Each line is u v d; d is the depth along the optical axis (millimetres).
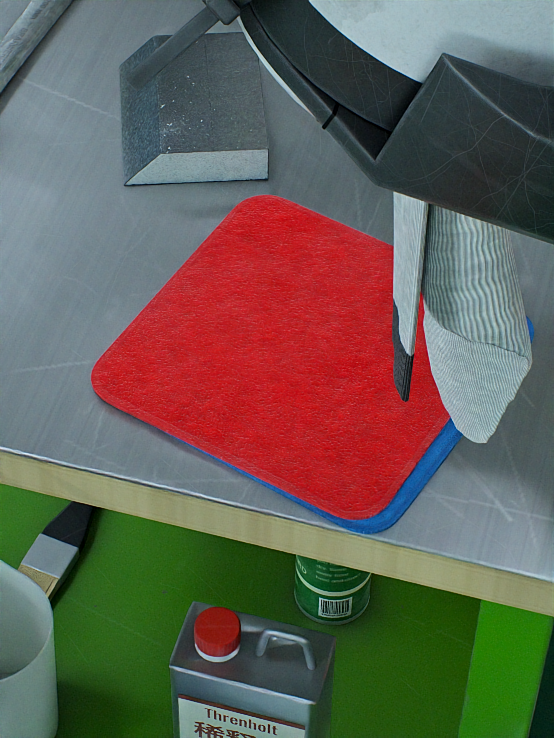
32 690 1468
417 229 742
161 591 1663
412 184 347
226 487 992
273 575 1675
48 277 1087
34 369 1043
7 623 1549
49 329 1062
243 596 1660
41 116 1175
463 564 970
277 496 989
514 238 1112
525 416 1025
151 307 1067
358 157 354
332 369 1039
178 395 1026
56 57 1211
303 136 1166
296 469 994
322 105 356
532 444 1013
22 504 1722
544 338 1062
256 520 992
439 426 1014
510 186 337
